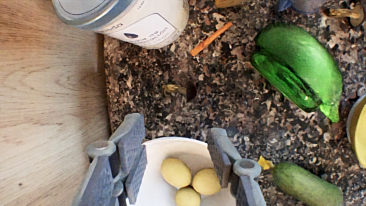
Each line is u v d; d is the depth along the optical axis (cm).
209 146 12.9
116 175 8.5
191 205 26.3
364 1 18.4
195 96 27.0
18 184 18.0
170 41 29.1
